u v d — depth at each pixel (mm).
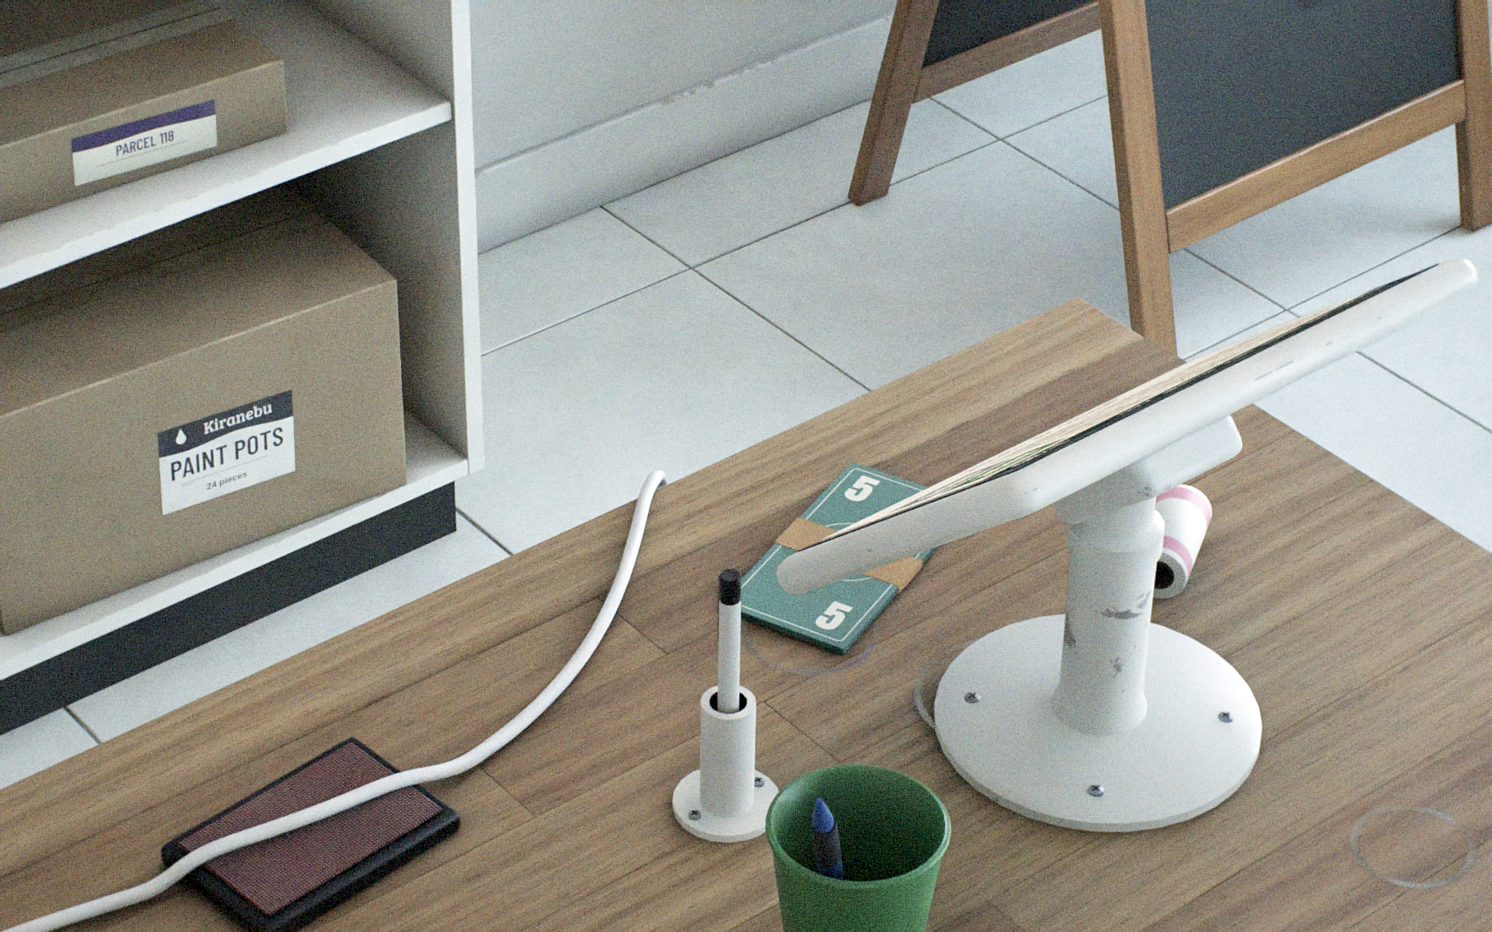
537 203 3624
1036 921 1450
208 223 3028
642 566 1650
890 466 1720
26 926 1427
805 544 1658
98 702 2996
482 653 1593
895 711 1563
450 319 3048
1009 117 3862
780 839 1382
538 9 3512
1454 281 1439
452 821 1484
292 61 2959
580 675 1581
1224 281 3586
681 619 1617
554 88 3580
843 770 1393
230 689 1569
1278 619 1623
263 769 1524
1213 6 3340
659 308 3528
